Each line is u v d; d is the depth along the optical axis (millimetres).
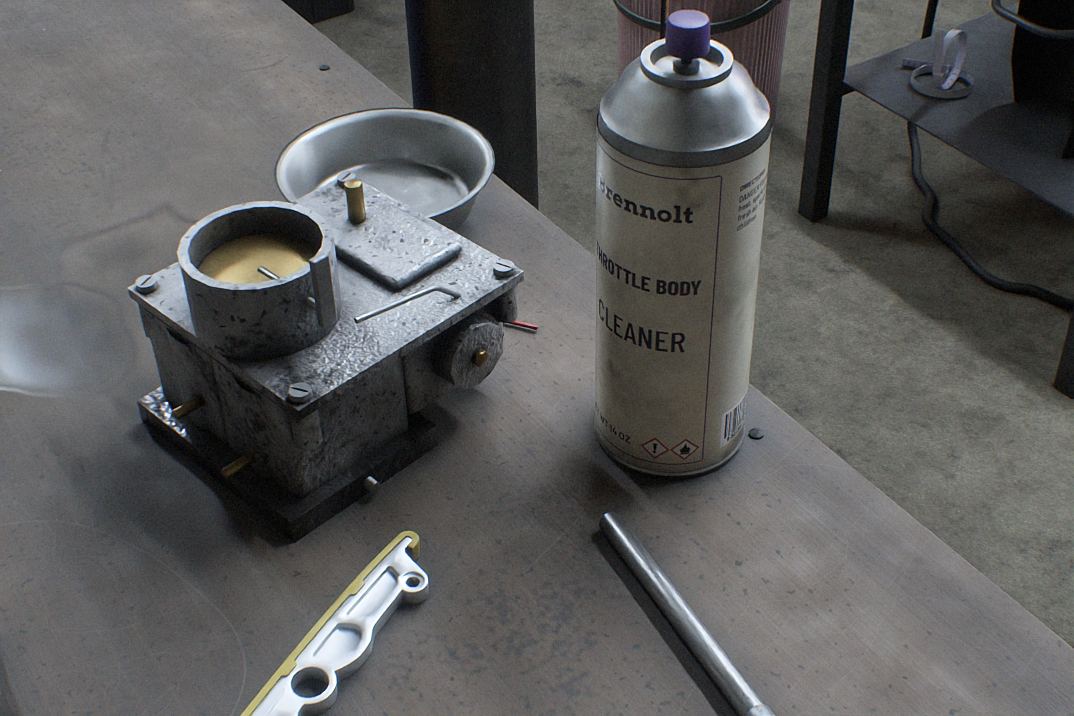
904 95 2250
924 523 1910
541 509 621
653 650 562
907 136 2642
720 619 573
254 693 550
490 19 1478
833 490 626
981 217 2442
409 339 602
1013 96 2242
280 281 576
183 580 594
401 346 599
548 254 762
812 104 2324
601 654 561
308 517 608
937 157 2586
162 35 958
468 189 791
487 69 1511
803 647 562
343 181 689
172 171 831
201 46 945
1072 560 1856
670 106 531
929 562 594
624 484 632
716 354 593
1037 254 2359
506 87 1534
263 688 540
